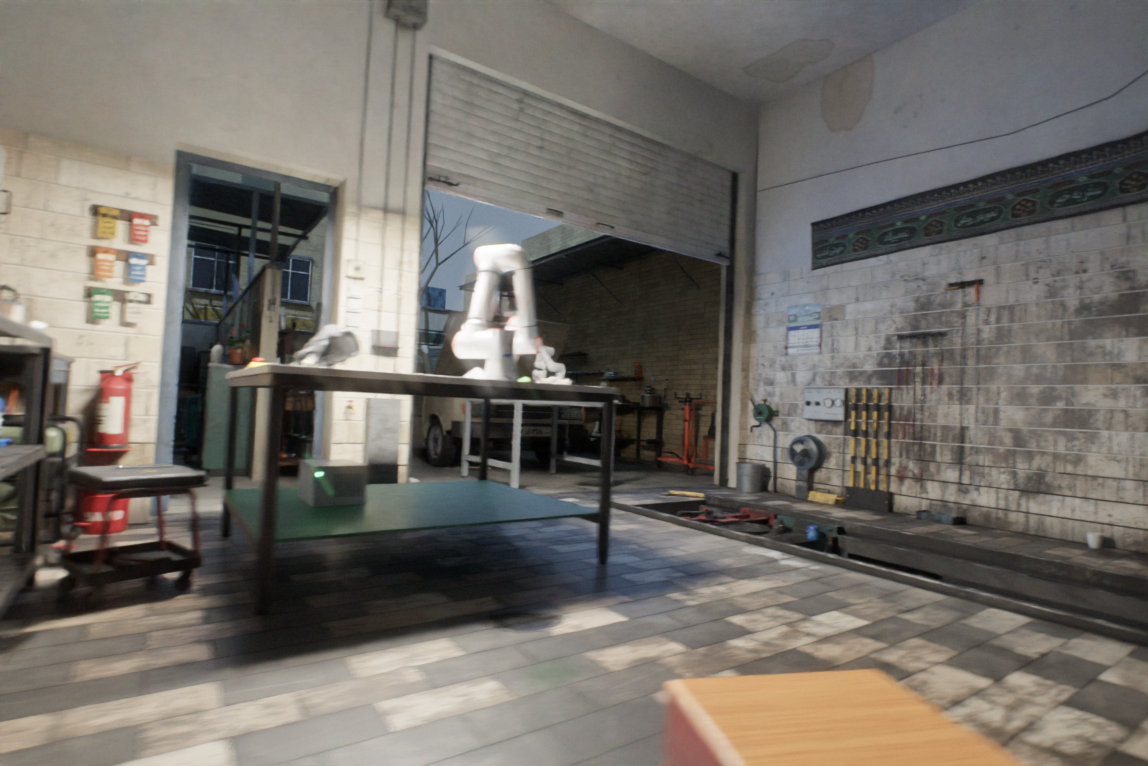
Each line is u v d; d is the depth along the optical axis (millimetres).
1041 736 1356
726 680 949
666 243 5446
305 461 2749
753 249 5966
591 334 9868
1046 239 3927
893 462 4673
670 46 5065
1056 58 3949
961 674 1679
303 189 6617
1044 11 4018
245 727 1256
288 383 1950
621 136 5158
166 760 1130
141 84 3127
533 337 2678
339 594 2139
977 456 4191
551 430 6261
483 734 1273
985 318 4199
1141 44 3593
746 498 5073
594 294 9863
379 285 3818
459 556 2746
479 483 3563
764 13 4591
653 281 8673
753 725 814
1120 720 1444
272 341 4902
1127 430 3538
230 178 6425
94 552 2124
